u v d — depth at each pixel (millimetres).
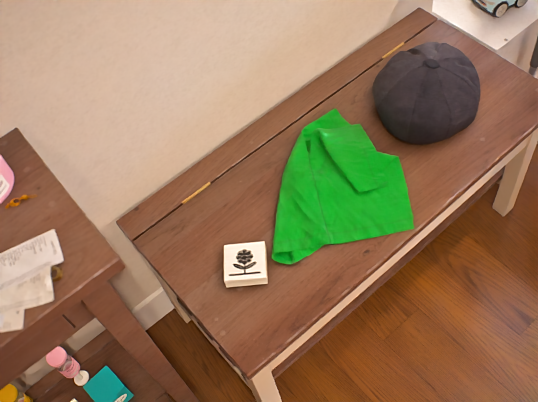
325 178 1229
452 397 1423
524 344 1473
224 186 1256
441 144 1258
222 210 1224
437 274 1601
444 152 1246
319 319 1095
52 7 876
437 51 1279
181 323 1601
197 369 1528
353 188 1217
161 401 1288
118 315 915
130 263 1396
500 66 1362
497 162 1235
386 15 1465
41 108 974
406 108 1195
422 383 1450
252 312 1097
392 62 1289
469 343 1490
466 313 1534
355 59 1418
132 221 1233
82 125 1054
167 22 1039
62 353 1218
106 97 1052
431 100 1194
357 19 1397
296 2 1224
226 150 1308
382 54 1418
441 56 1259
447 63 1245
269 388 1227
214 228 1203
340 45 1417
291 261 1141
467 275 1590
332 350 1519
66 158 1076
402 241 1145
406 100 1200
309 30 1307
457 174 1213
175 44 1082
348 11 1356
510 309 1526
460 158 1234
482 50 1395
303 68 1378
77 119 1038
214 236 1193
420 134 1214
